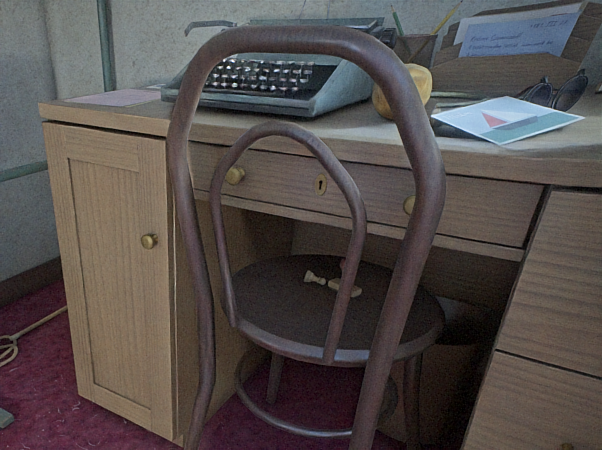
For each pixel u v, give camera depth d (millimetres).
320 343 825
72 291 1179
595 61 1039
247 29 610
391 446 1269
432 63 1165
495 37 992
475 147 650
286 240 1424
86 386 1301
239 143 691
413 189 700
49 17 1719
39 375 1519
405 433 1264
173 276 1003
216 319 1201
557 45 955
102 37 1558
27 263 1931
